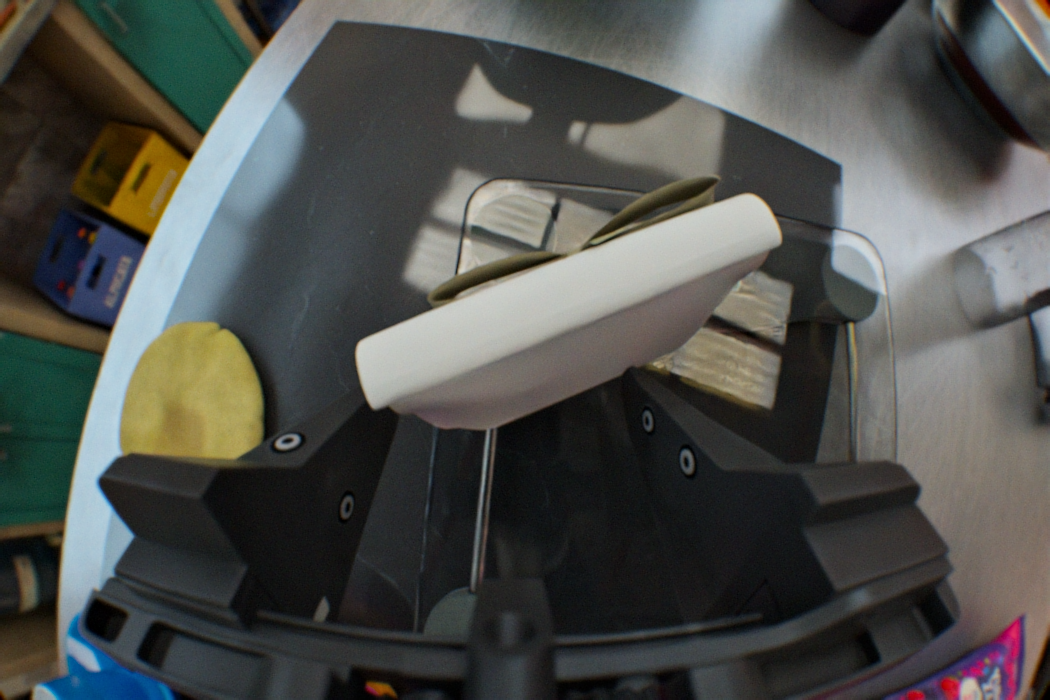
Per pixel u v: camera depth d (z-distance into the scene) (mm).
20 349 635
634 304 87
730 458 76
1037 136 148
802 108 199
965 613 136
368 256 183
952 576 142
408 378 83
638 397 111
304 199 191
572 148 193
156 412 160
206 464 50
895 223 183
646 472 108
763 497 60
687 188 102
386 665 50
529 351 88
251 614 52
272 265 184
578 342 92
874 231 182
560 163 191
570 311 85
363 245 185
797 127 196
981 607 135
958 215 185
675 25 213
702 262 87
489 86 202
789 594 50
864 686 134
